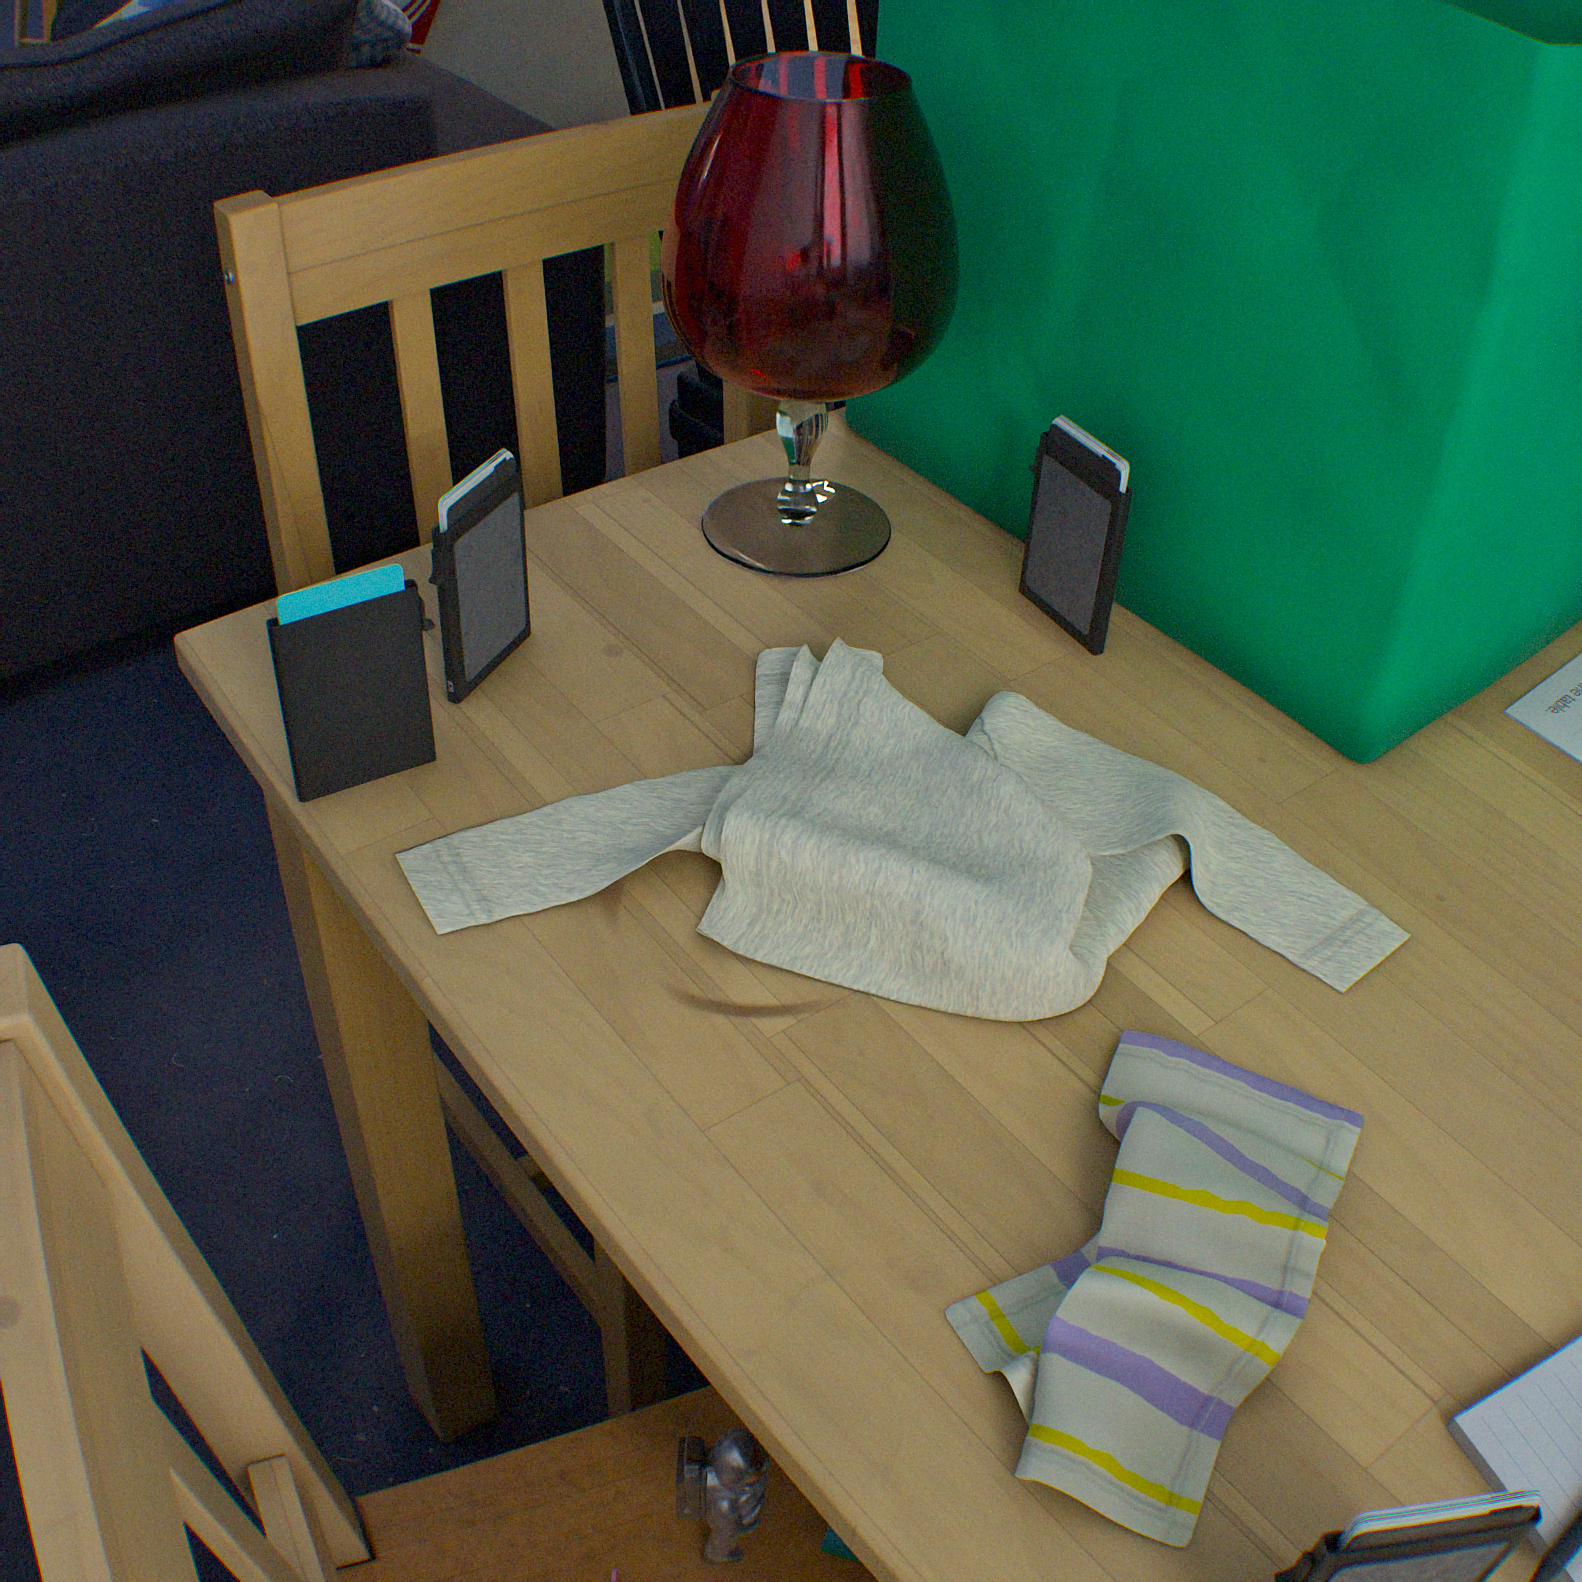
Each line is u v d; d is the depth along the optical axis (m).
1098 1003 0.636
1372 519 0.695
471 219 1.035
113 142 1.635
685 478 0.928
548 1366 1.302
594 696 0.771
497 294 2.021
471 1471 0.767
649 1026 0.618
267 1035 1.558
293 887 0.879
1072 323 0.796
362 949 0.891
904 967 0.635
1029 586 0.841
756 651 0.803
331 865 0.681
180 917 1.673
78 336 1.721
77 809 1.793
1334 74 0.615
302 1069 1.529
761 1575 0.733
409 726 0.712
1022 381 0.839
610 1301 1.069
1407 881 0.695
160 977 1.607
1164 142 0.703
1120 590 0.841
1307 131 0.638
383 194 0.989
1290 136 0.647
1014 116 0.772
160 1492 0.407
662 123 1.086
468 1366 1.195
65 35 3.426
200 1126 1.467
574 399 2.184
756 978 0.640
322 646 0.664
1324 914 0.674
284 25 1.729
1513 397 0.655
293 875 0.867
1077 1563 0.457
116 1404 0.403
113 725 1.911
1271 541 0.749
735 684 0.783
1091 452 0.765
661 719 0.760
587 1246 1.396
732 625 0.819
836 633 0.818
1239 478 0.749
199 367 1.837
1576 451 0.737
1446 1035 0.626
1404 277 0.628
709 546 0.874
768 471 0.938
